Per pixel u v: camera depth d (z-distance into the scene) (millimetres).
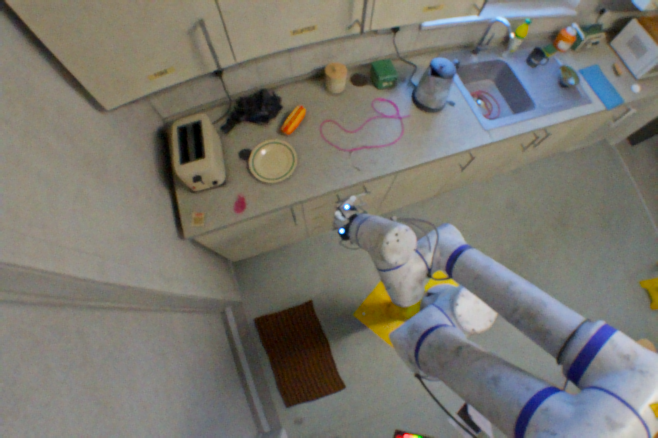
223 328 1919
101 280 640
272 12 720
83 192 681
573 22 1483
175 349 1194
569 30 1405
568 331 461
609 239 2084
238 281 2042
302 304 1985
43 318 580
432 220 2154
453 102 1346
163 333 1148
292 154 1293
